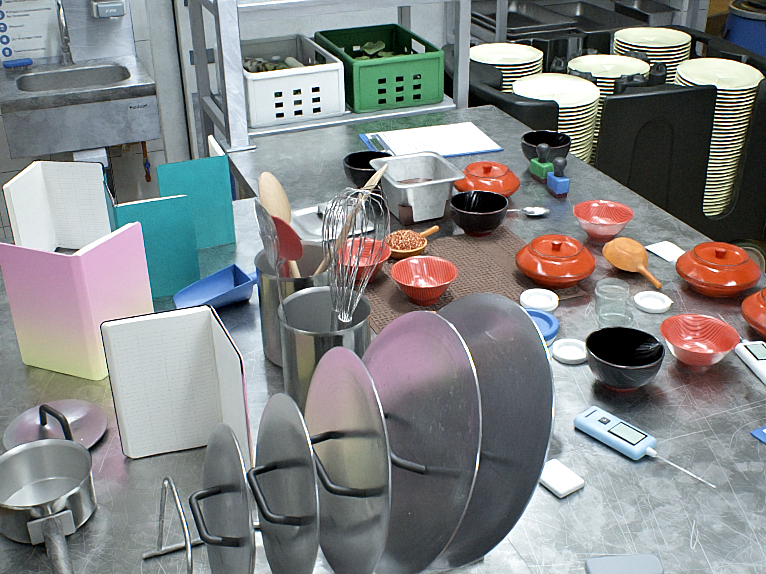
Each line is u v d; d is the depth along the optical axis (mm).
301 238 1966
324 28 4145
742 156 3135
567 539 1201
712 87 2968
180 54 4011
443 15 4413
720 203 3274
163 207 1592
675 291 1759
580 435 1387
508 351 1063
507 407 1038
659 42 3475
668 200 3119
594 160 3275
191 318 1201
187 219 1617
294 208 2115
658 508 1249
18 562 1111
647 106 2936
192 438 1283
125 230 1416
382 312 1701
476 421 964
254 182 2251
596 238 1942
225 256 1800
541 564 1165
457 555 1031
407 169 2121
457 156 2381
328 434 1103
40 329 1431
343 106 2688
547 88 3037
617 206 1974
